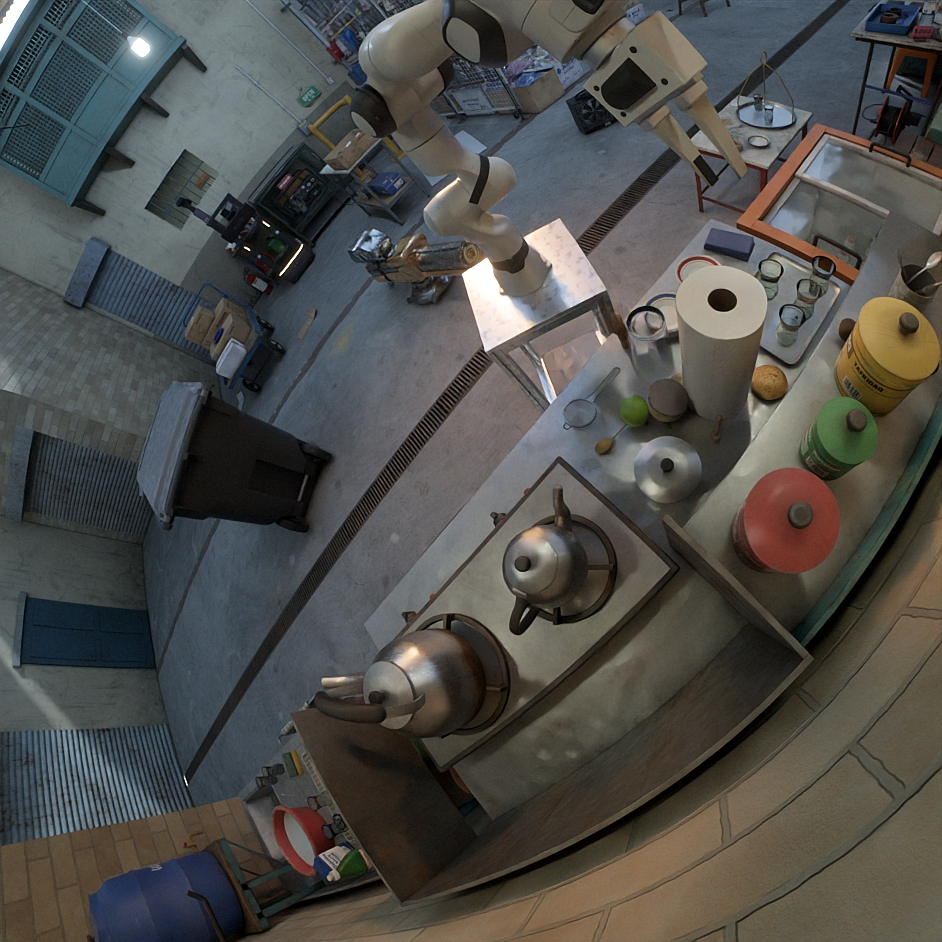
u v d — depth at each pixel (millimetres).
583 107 1945
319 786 961
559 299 967
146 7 1171
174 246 3300
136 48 991
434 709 513
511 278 981
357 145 2233
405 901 365
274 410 3257
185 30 1571
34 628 2693
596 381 780
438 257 1949
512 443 1857
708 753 271
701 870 170
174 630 3757
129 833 724
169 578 4137
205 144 2696
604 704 617
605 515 623
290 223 4106
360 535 2241
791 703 286
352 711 419
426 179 3075
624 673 616
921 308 264
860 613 284
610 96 213
